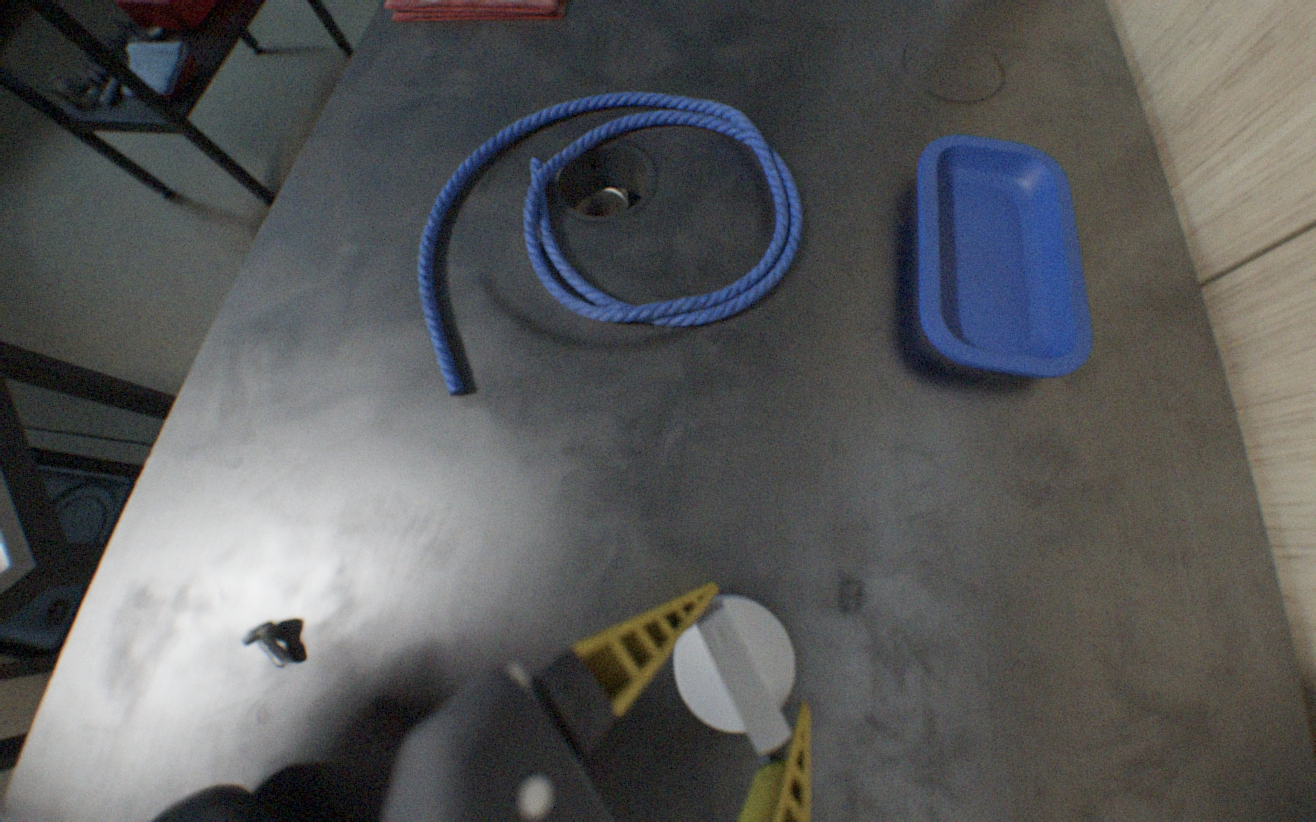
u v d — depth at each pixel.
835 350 0.212
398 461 0.197
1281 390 0.192
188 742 0.163
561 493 0.192
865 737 0.162
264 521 0.190
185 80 1.142
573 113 0.262
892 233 0.233
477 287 0.225
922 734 0.162
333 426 0.203
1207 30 0.235
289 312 0.222
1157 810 0.153
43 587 0.342
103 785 0.158
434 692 0.169
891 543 0.184
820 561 0.182
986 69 0.272
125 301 1.283
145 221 1.378
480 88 0.270
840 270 0.226
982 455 0.195
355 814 0.156
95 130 1.148
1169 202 0.239
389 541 0.186
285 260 0.232
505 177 0.248
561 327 0.217
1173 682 0.166
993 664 0.169
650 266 0.228
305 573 0.183
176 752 0.162
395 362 0.213
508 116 0.262
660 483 0.193
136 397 0.539
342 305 0.223
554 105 0.265
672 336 0.215
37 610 0.857
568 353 0.213
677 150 0.252
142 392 0.549
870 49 0.278
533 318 0.219
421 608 0.178
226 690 0.169
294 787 0.159
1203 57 0.237
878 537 0.185
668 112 0.251
